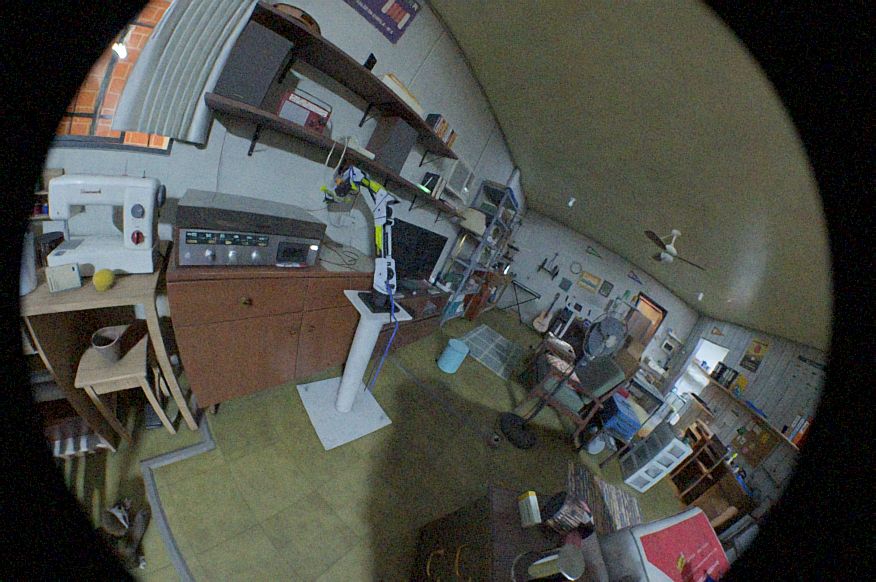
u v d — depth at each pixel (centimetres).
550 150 184.1
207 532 22.8
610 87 65.1
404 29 63.9
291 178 84.7
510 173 278.9
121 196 17.4
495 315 440.0
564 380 128.9
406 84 93.4
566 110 111.5
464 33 76.5
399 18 56.8
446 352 189.2
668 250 147.6
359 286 103.0
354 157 88.7
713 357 216.2
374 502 69.5
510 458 120.4
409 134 99.3
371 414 116.2
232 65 25.7
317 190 100.0
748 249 56.0
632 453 126.5
